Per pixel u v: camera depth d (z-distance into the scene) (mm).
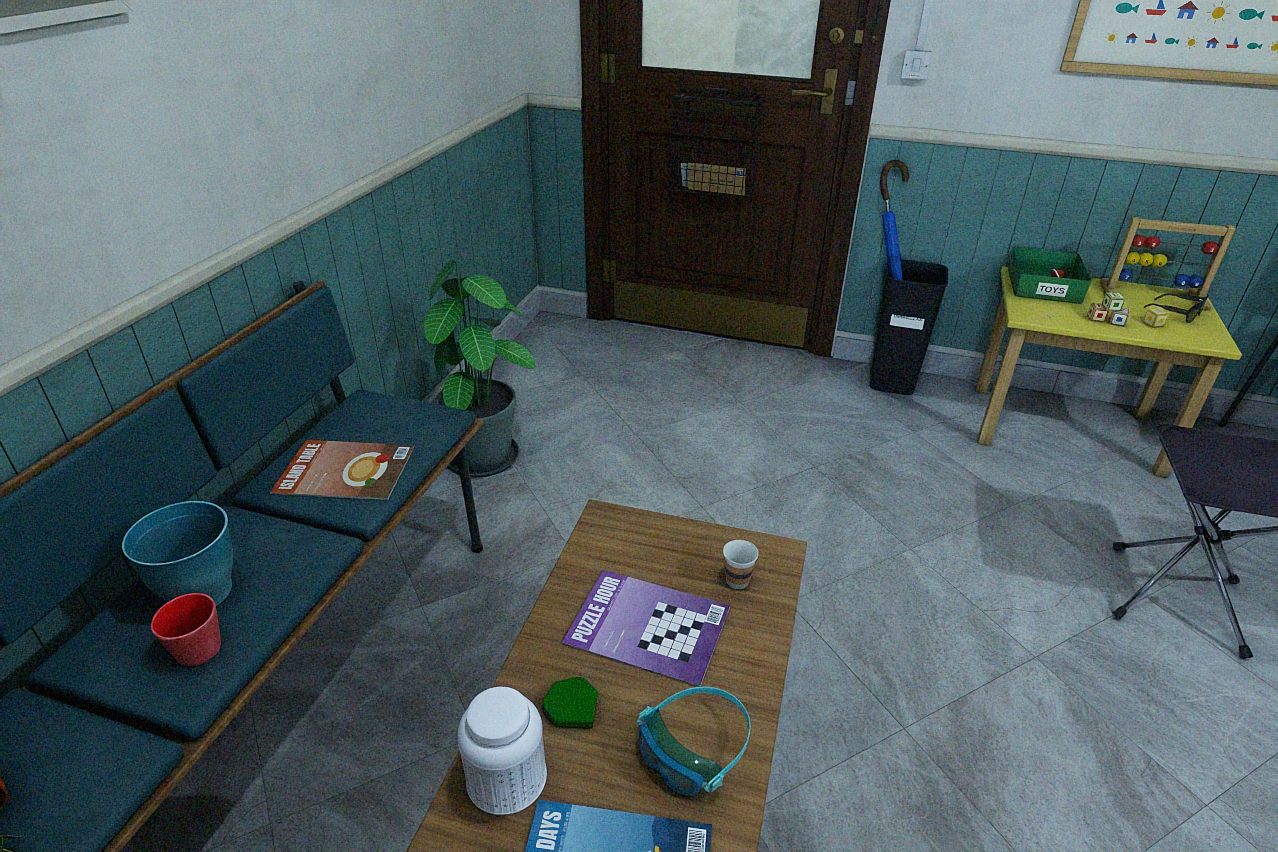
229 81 1797
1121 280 2732
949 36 2636
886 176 2851
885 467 2762
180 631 1510
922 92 2749
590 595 1666
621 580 1701
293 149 2025
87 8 1442
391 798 1767
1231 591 2301
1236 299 2788
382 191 2399
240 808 1744
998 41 2602
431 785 1793
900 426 2967
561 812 1284
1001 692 2011
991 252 2956
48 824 1236
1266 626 2196
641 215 3329
